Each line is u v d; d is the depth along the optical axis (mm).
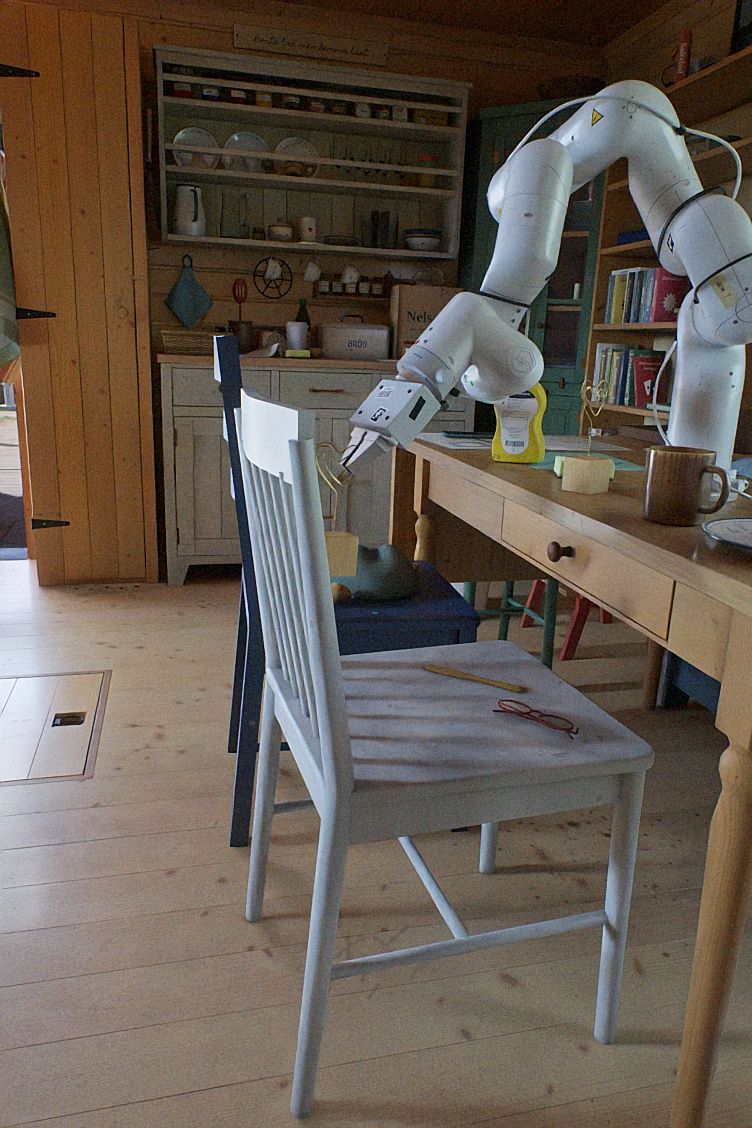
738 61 2279
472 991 1226
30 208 2732
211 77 3017
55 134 2693
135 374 2950
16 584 3101
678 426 1183
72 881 1437
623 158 2962
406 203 3438
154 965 1253
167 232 3259
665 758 1956
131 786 1745
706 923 894
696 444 1168
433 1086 1067
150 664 2395
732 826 851
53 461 2961
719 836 862
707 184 2797
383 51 3262
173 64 3039
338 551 1016
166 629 2686
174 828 1602
